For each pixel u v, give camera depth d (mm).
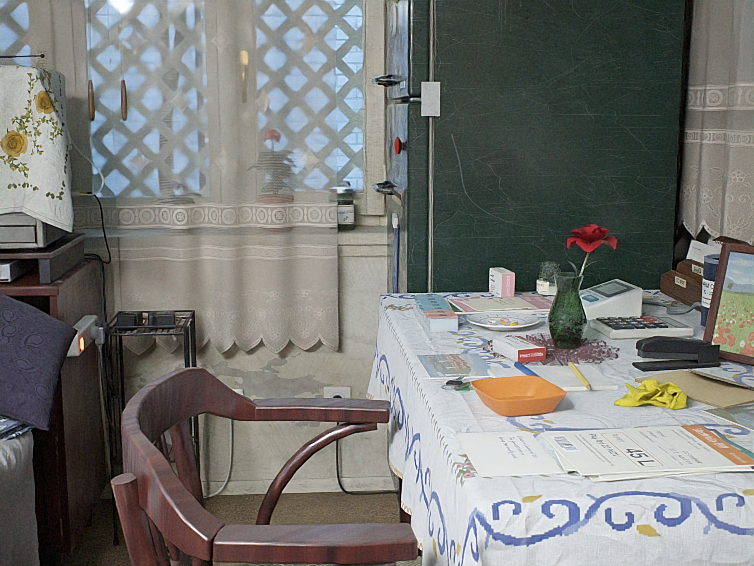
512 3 2355
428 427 1394
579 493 1072
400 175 2572
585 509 1050
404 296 2224
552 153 2421
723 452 1175
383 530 1151
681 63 2410
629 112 2419
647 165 2445
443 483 1211
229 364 3098
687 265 2196
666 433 1245
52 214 2301
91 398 2761
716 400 1399
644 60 2401
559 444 1204
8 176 2346
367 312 3105
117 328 2766
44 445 2443
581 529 1050
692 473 1125
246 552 1115
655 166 2447
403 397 1664
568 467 1131
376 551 1122
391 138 2805
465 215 2430
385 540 1125
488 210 2432
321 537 1127
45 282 2394
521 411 1334
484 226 2438
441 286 2455
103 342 2583
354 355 3124
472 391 1464
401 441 1672
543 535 1051
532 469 1138
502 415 1341
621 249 2475
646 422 1317
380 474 3196
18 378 1865
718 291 1661
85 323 2570
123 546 2783
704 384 1477
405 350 1725
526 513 1047
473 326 1912
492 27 2360
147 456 1171
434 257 2441
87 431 2704
